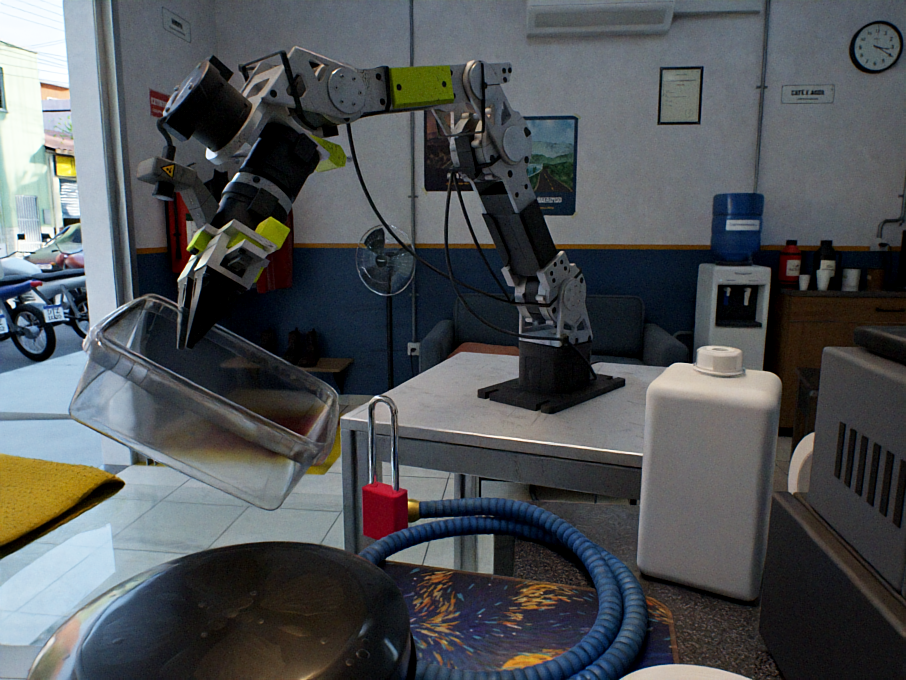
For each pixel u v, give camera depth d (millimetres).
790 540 356
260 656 265
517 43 3720
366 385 4183
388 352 3801
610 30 3571
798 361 3430
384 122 3886
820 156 3629
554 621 421
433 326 4064
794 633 347
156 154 3302
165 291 3417
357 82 597
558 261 835
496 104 725
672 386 446
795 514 353
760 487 423
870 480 295
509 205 785
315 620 289
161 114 3334
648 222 3803
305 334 4174
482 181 795
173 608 298
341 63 594
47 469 615
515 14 3694
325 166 633
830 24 3508
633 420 783
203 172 3797
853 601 286
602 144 3759
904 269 3545
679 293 3851
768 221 3722
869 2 3466
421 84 653
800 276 3433
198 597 307
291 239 3960
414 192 3936
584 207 3832
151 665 259
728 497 434
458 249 3963
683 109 3672
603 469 687
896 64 3501
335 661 263
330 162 621
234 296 523
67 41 2815
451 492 2827
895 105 3537
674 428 446
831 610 306
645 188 3772
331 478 2982
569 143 3778
